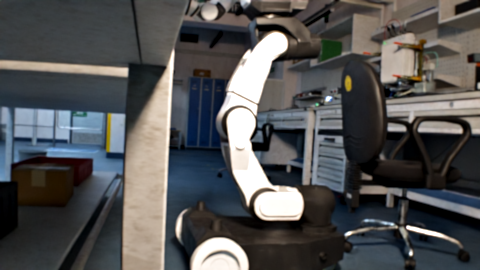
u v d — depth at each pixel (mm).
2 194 1155
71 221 1475
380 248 2015
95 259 1606
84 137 9483
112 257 1651
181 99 9982
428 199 2763
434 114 2188
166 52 353
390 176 1769
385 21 4203
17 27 270
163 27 261
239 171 1573
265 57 1537
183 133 10036
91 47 342
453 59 3095
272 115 5206
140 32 278
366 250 1972
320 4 5584
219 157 7814
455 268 1707
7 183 1272
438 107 2160
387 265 1742
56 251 1118
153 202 442
